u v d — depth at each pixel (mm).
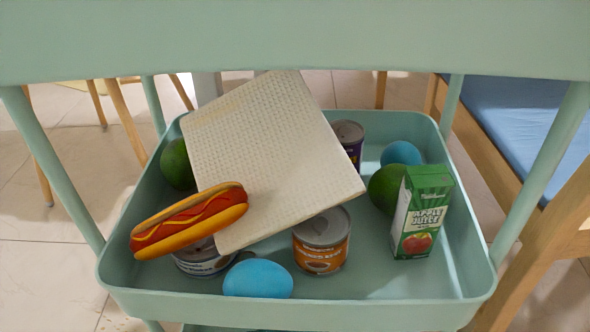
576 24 142
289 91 443
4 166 1199
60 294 796
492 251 330
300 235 378
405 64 164
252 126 433
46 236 937
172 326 739
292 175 395
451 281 392
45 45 164
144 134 1306
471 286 367
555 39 148
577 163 407
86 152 1239
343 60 165
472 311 319
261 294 335
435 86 663
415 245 397
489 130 483
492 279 318
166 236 369
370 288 393
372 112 545
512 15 143
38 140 265
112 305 776
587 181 303
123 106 848
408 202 356
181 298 319
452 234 433
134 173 1136
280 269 364
